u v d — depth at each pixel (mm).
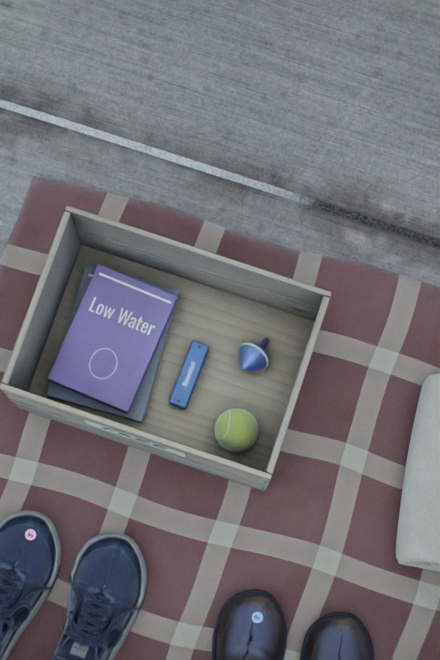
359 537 2151
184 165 2284
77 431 2185
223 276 2131
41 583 2094
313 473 2172
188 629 2122
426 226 2261
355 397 2197
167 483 2169
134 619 2107
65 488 2167
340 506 2161
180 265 2145
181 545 2149
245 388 2185
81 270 2222
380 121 2298
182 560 2144
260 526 2155
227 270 2079
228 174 2282
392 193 2273
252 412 2178
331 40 2328
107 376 2140
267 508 2161
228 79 2313
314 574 2140
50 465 2174
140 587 2108
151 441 2007
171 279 2219
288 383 2187
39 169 2281
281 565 2142
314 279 2232
